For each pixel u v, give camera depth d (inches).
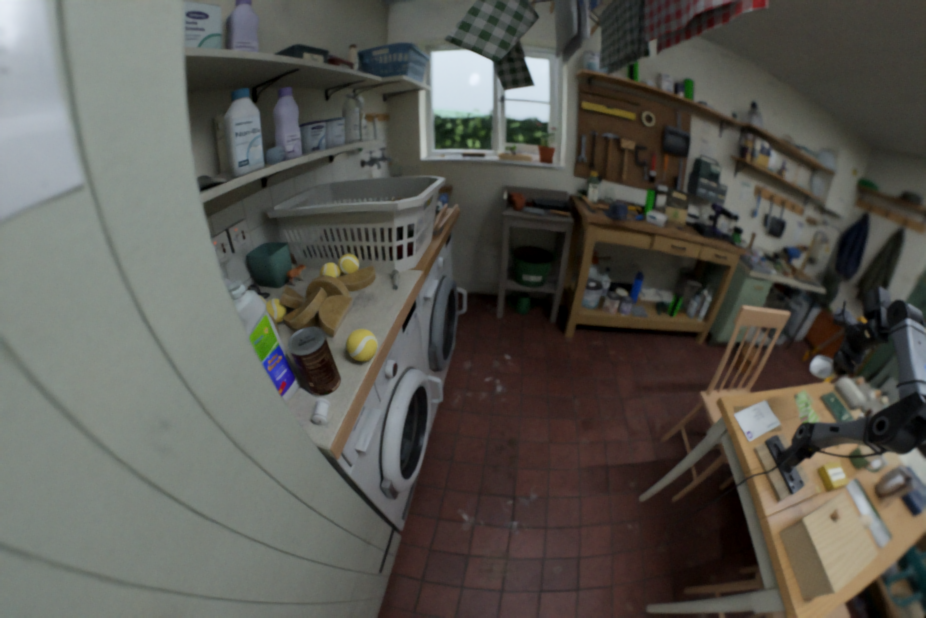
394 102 68.42
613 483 41.04
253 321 15.48
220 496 7.21
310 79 30.76
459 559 32.11
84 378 2.80
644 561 25.83
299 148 30.34
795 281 45.62
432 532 36.51
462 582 28.46
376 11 46.41
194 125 18.58
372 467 25.51
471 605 24.77
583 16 20.36
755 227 60.91
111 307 3.88
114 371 3.85
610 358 70.20
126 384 4.23
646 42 19.66
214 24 11.84
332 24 34.54
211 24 11.55
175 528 4.41
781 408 18.32
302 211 30.92
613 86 54.55
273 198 36.25
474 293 98.02
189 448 6.36
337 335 25.99
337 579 14.85
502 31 17.00
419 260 38.72
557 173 72.75
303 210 30.81
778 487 10.84
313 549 12.96
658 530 29.96
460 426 56.04
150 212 4.97
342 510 18.04
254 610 5.97
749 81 36.36
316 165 45.73
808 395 17.71
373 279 33.89
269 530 9.56
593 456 47.08
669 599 18.12
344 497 18.68
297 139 29.36
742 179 54.76
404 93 66.62
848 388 13.69
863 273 32.83
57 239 2.02
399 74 48.48
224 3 13.43
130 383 4.39
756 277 50.63
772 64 26.82
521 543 34.00
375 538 24.24
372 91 57.77
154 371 5.43
